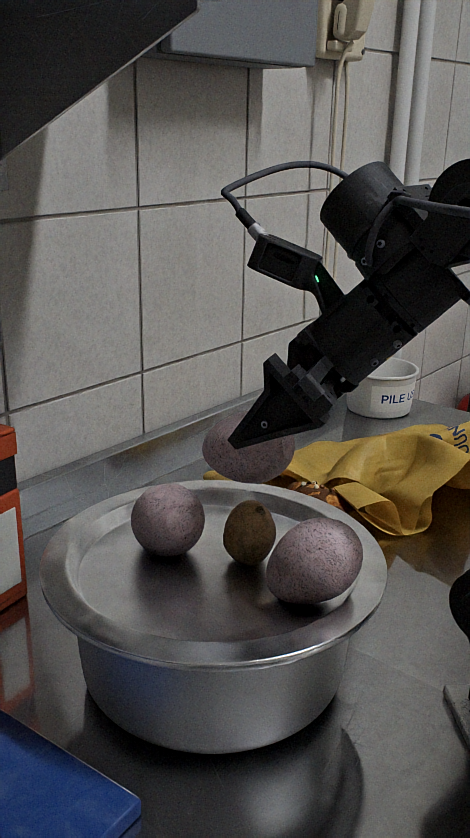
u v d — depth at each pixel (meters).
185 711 0.549
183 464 1.057
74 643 0.701
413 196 0.548
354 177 0.562
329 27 1.067
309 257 0.566
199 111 0.956
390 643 0.710
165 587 0.607
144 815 0.531
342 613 0.555
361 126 1.239
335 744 0.594
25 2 0.656
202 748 0.563
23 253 0.809
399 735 0.604
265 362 0.549
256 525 0.614
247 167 1.050
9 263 0.799
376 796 0.550
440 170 1.483
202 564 0.639
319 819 0.531
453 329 1.708
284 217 1.140
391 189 0.559
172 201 0.957
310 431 1.188
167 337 1.007
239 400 1.134
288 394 0.574
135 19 0.586
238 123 1.016
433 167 1.458
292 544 0.563
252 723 0.557
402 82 1.256
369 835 0.520
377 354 0.571
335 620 0.547
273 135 1.076
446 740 0.601
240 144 1.028
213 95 0.968
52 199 0.821
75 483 0.911
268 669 0.543
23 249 0.808
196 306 1.036
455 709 0.620
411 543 0.878
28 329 0.836
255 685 0.545
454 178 0.503
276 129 1.078
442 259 0.515
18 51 0.677
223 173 1.016
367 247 0.549
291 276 0.574
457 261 0.522
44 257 0.830
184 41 0.800
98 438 0.955
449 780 0.565
